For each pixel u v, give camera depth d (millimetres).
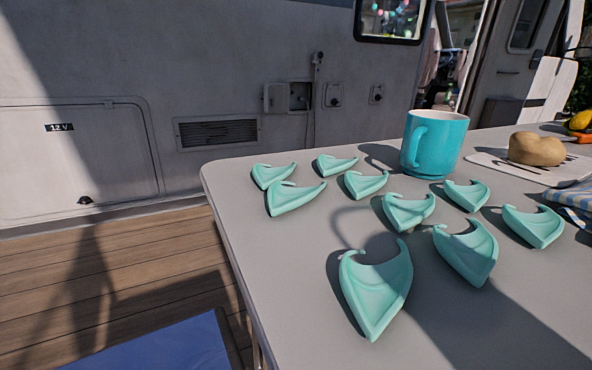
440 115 415
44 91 1258
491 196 351
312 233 264
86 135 1389
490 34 2353
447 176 409
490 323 178
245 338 901
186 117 1562
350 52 1849
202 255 1268
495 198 346
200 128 1632
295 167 422
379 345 162
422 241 258
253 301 188
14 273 1128
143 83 1411
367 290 185
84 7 1203
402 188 365
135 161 1537
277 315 179
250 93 1670
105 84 1345
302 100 1885
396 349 160
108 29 1267
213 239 1380
